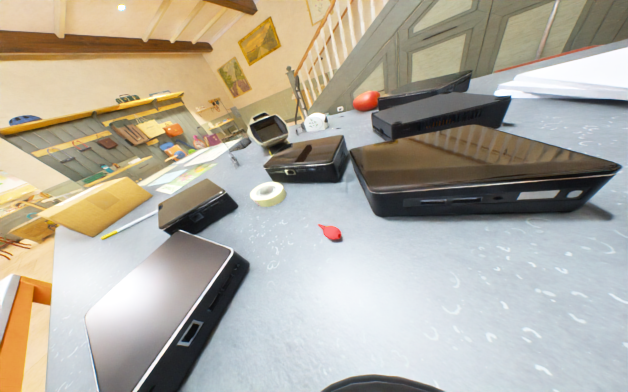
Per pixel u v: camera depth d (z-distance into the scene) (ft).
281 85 12.097
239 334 0.388
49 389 0.436
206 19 9.157
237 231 0.719
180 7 7.498
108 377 0.318
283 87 12.146
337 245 0.492
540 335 0.247
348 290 0.384
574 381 0.211
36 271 6.374
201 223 0.811
